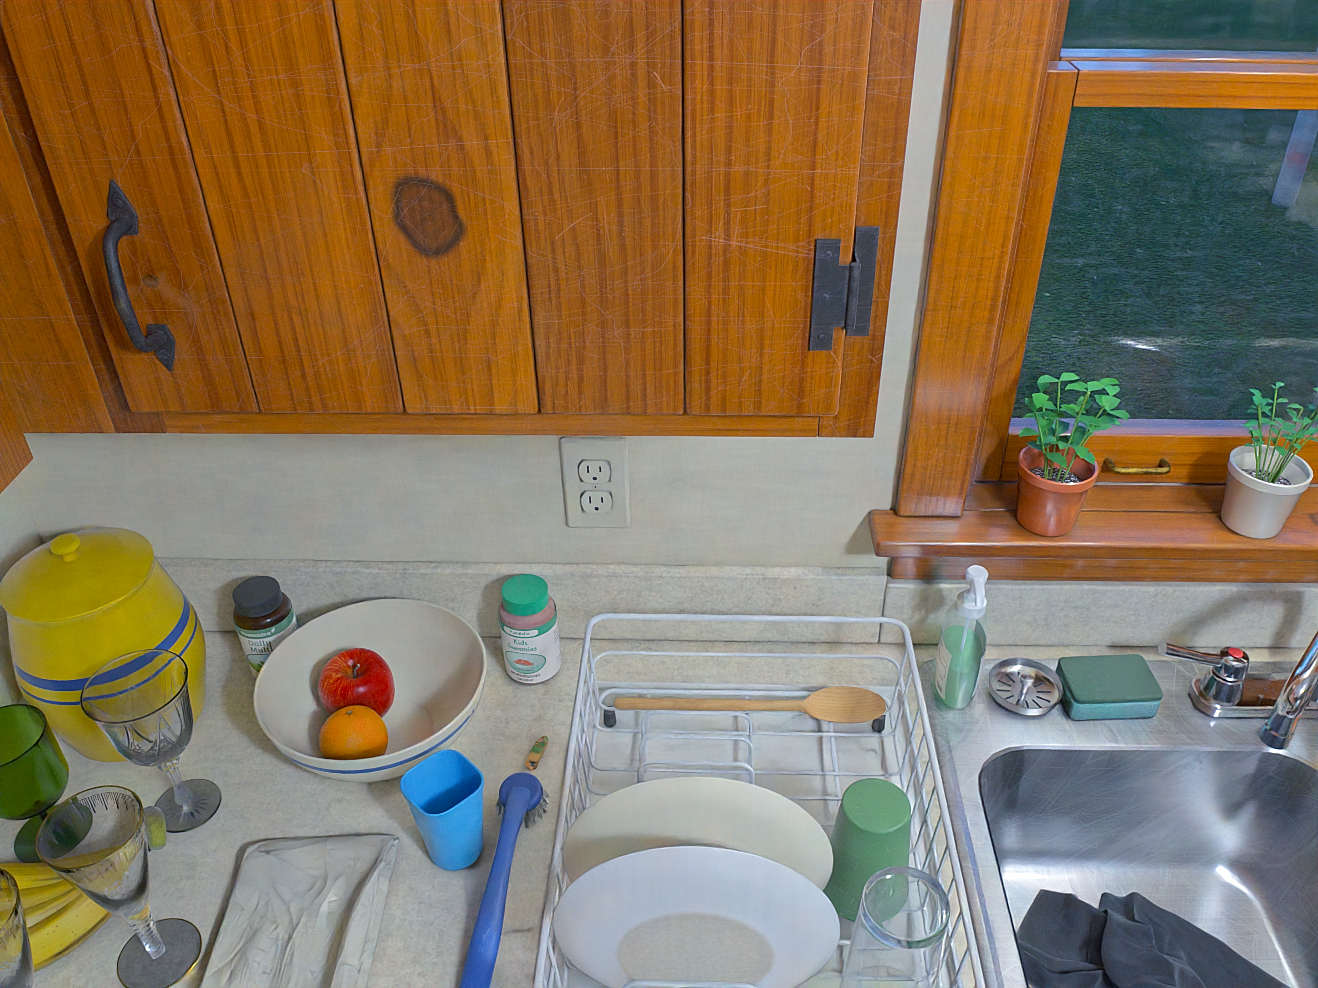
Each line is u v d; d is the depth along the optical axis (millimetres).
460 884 954
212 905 938
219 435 1101
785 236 610
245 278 640
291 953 884
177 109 583
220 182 605
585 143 584
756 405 676
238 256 632
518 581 1125
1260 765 1067
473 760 1074
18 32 560
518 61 560
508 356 663
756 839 767
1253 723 1085
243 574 1184
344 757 1007
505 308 644
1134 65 911
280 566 1180
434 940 908
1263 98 903
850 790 862
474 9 545
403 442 1096
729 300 635
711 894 710
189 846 991
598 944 751
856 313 655
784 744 1079
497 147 587
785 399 672
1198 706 1100
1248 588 1132
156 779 1058
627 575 1159
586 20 546
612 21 546
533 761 1066
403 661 1146
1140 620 1163
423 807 964
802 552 1156
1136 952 1025
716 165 588
